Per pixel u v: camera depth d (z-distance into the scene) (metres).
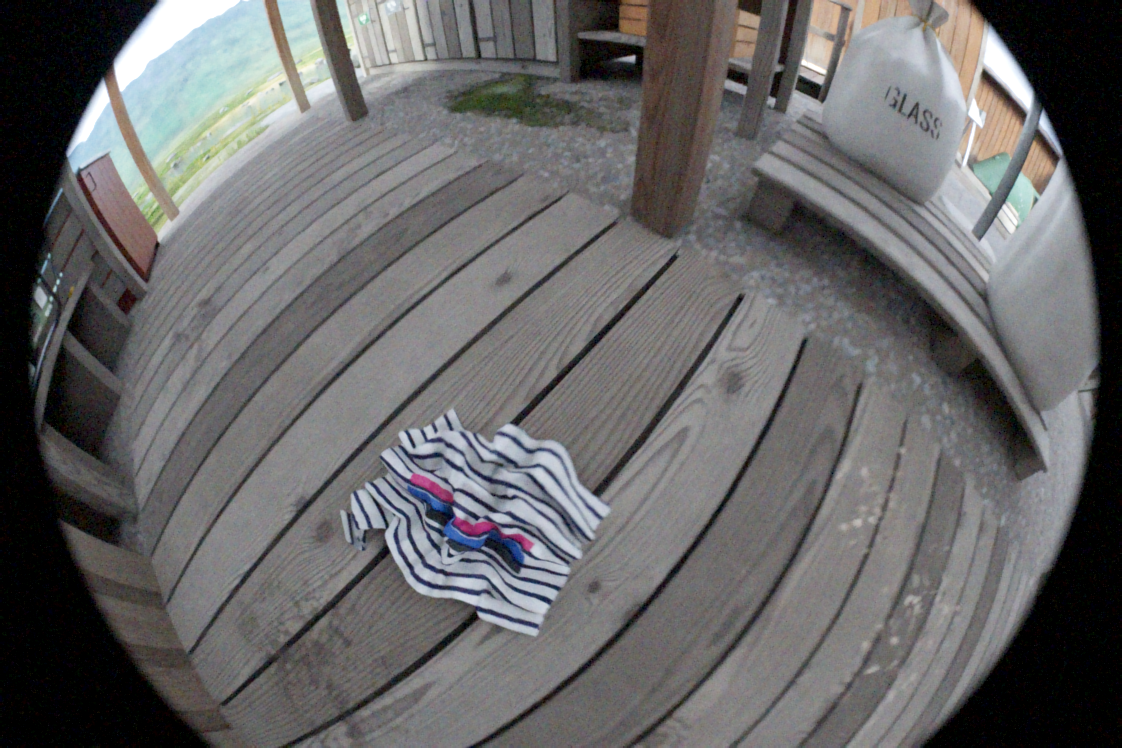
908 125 0.370
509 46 1.070
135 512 0.238
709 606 0.276
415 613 0.279
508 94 1.022
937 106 0.265
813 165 0.528
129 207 0.556
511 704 0.222
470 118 0.902
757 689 0.204
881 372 0.408
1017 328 0.219
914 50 0.216
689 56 0.293
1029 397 0.198
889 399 0.379
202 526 0.287
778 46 0.528
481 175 0.684
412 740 0.174
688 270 0.515
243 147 1.544
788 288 0.499
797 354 0.456
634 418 0.397
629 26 0.855
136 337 0.545
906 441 0.339
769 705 0.185
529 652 0.260
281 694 0.163
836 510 0.311
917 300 0.489
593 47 1.014
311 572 0.289
